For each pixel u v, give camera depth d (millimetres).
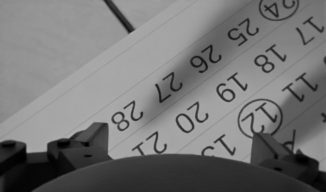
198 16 211
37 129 198
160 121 188
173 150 181
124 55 208
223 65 195
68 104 201
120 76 203
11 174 116
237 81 190
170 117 188
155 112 191
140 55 206
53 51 220
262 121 179
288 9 203
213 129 182
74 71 211
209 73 195
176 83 196
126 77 202
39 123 200
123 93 199
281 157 129
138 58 206
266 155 139
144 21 218
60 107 202
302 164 116
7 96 212
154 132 187
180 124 186
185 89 193
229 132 180
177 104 191
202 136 181
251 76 190
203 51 201
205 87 192
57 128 197
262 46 196
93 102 199
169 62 202
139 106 194
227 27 204
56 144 124
